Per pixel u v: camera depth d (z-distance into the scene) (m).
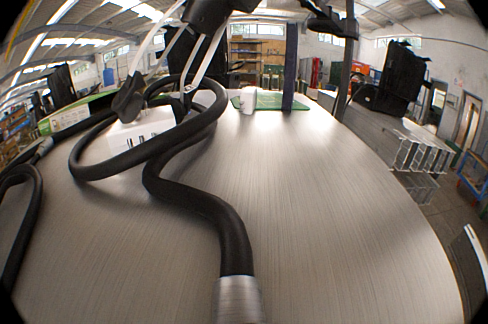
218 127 0.236
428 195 0.772
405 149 0.639
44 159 0.154
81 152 0.174
